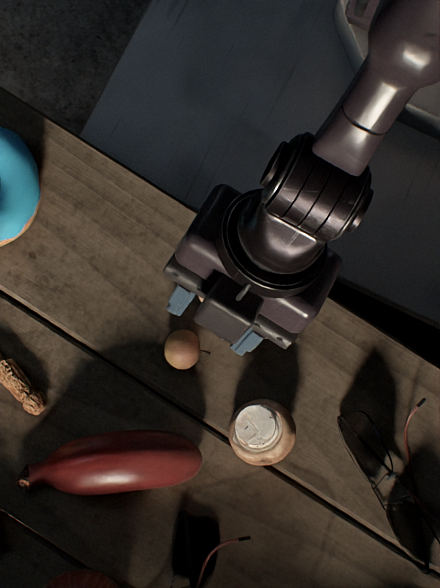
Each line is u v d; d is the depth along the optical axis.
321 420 0.923
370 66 0.630
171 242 0.941
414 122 1.106
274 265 0.722
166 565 0.897
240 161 1.107
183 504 0.906
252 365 0.927
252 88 1.120
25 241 0.935
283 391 0.925
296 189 0.668
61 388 0.916
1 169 0.911
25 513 0.898
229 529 0.904
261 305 0.755
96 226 0.940
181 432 0.915
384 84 0.628
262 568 0.900
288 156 0.671
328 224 0.676
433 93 1.080
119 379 0.920
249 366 0.927
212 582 0.897
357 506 0.912
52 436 0.910
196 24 1.128
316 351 0.932
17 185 0.905
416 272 1.097
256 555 0.902
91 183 0.946
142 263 0.937
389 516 0.907
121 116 1.108
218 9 1.132
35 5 1.813
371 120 0.642
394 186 1.110
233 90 1.119
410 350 0.936
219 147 1.108
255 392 0.924
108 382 0.919
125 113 1.109
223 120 1.113
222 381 0.924
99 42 1.808
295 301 0.751
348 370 0.931
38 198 0.915
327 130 0.658
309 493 0.915
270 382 0.926
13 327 0.923
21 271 0.931
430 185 1.112
